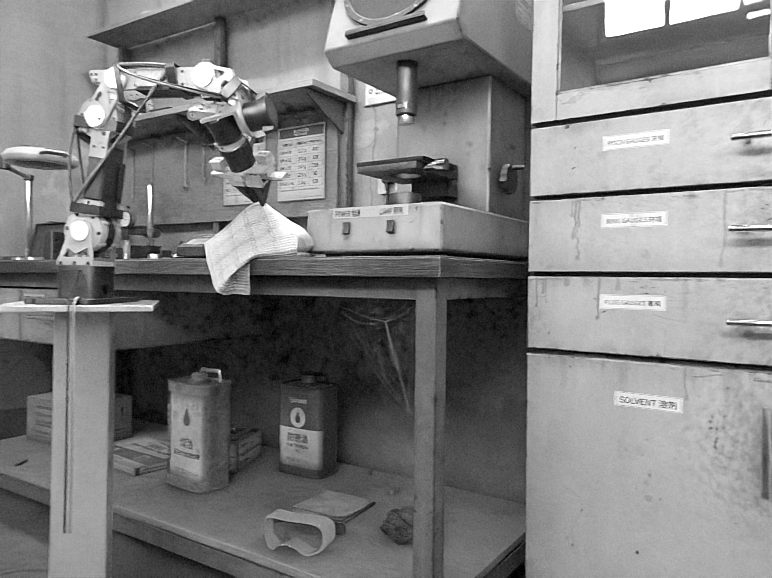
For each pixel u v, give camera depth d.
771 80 1.006
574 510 1.177
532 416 1.221
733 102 1.033
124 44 2.569
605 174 1.144
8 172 2.414
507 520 1.521
